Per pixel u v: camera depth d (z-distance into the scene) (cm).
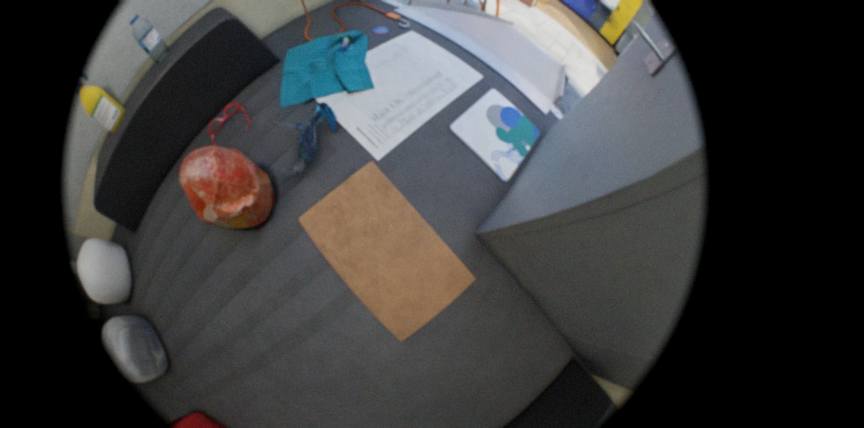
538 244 23.9
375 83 53.4
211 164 25.2
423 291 39.3
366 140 48.5
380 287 39.6
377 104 51.4
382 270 40.5
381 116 50.3
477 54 57.3
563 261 20.5
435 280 39.9
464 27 67.2
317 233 42.7
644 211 7.0
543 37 154.8
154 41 20.8
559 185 21.0
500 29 98.6
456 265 40.6
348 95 52.4
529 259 28.5
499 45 68.2
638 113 8.8
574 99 127.4
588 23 207.4
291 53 58.6
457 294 38.9
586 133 21.2
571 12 217.4
